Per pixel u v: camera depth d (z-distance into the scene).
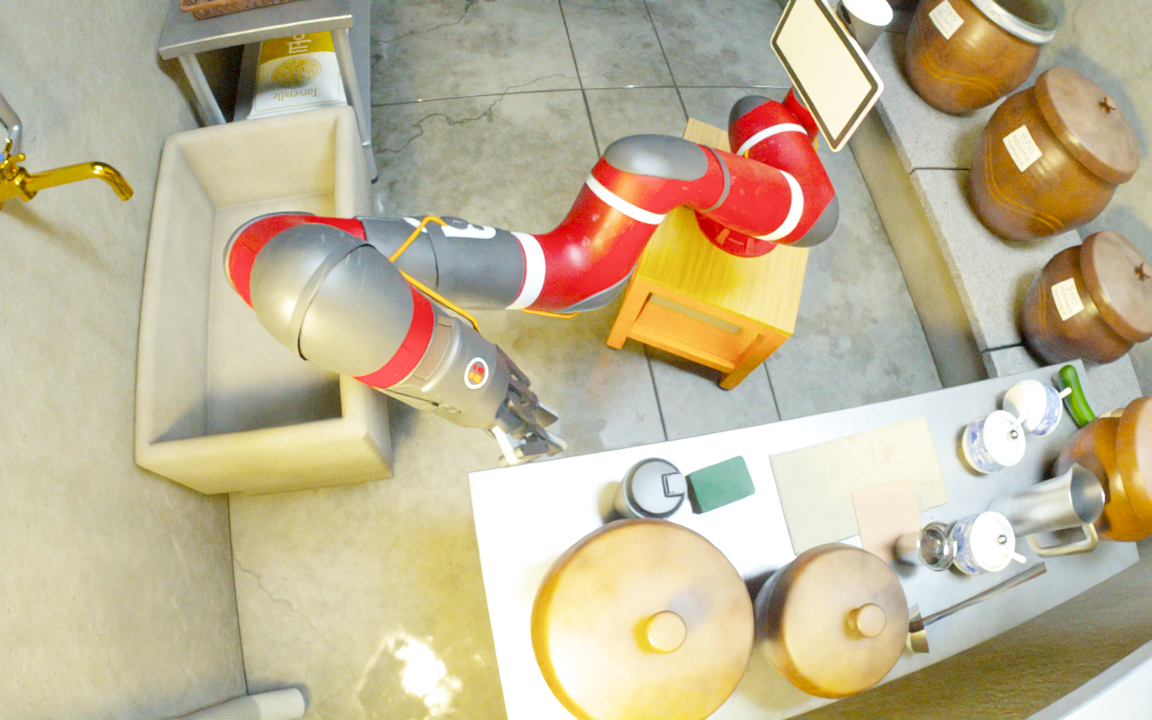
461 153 1.819
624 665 0.611
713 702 0.624
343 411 1.007
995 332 1.554
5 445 0.622
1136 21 1.375
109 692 0.735
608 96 1.970
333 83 1.552
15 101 0.657
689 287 1.303
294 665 1.292
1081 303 1.301
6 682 0.520
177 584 1.052
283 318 0.404
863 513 0.986
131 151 1.045
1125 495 0.847
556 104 1.931
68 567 0.716
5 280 0.650
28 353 0.696
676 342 1.544
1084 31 1.580
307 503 1.425
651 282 1.306
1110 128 1.248
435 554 1.430
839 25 0.862
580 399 1.608
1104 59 1.537
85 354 0.853
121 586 0.850
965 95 1.672
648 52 2.071
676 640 0.592
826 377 1.724
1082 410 1.087
